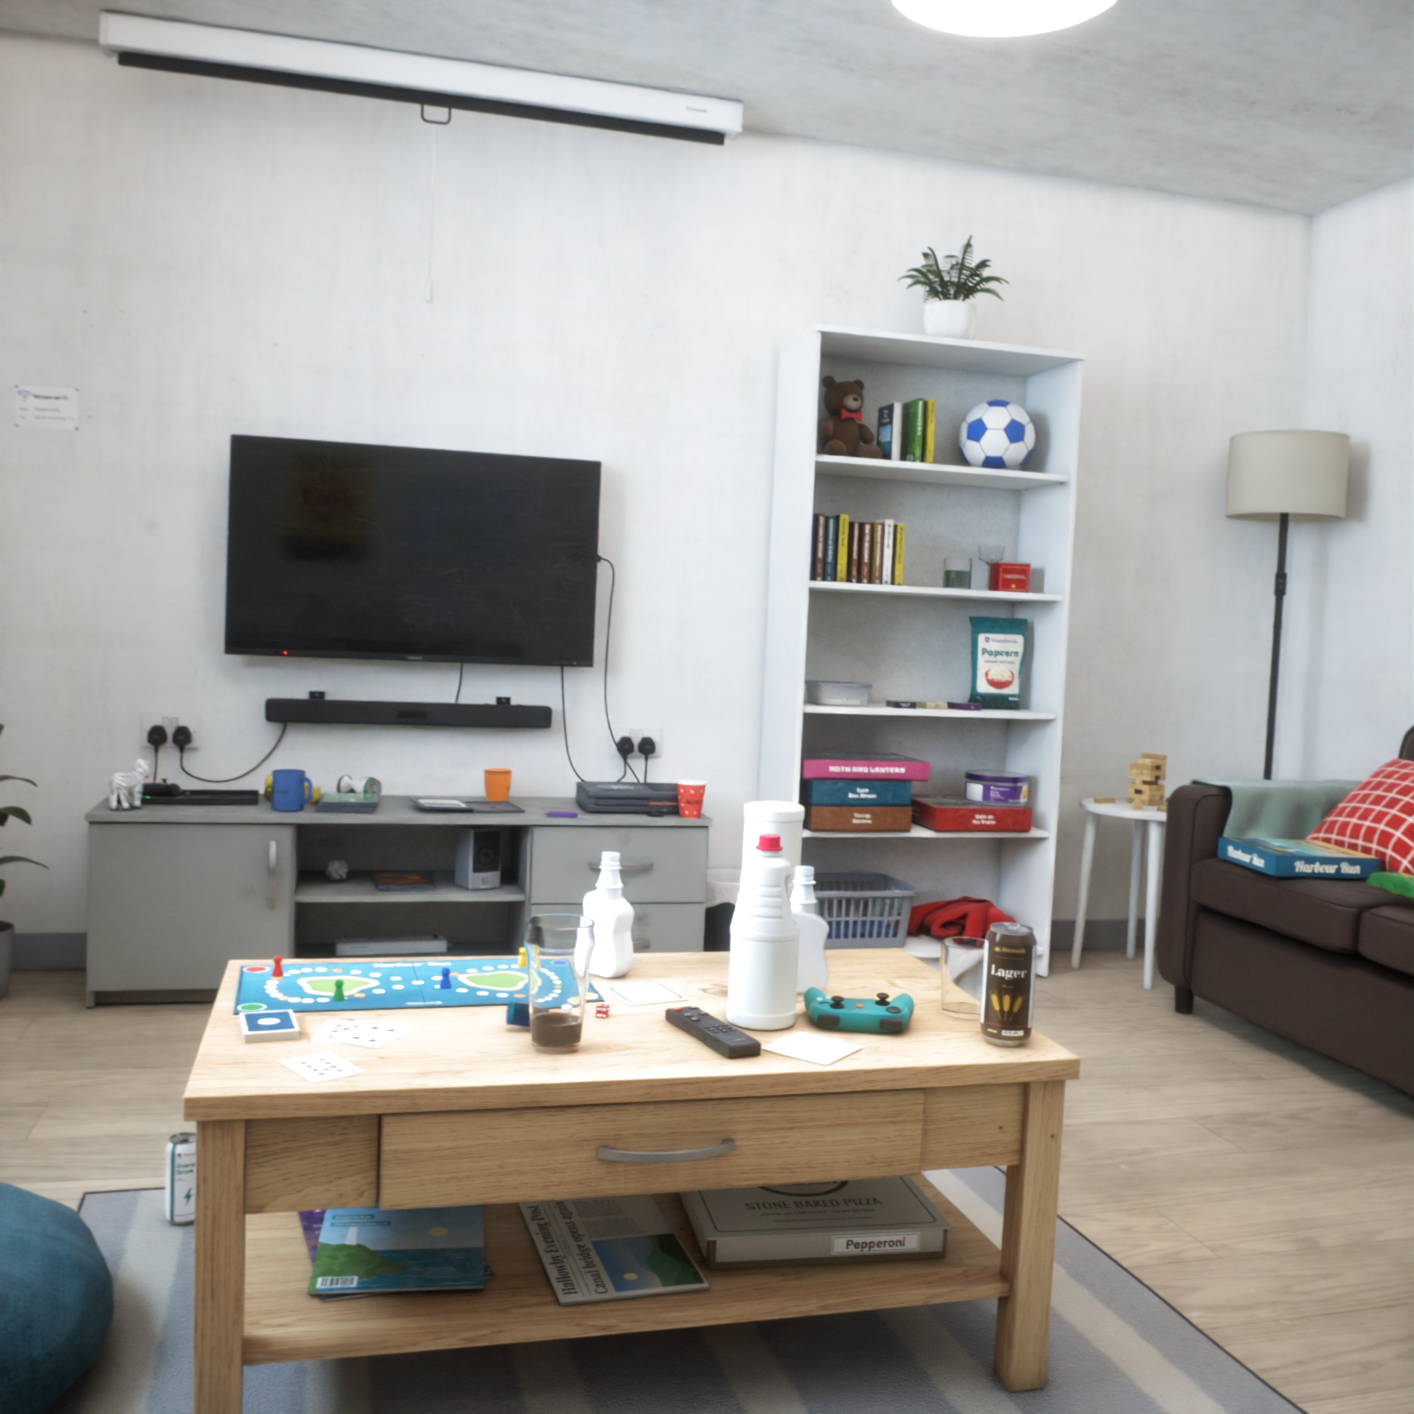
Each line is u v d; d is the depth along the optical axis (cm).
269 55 330.4
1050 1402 169.0
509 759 377.2
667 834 348.1
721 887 368.0
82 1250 170.8
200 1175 143.4
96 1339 160.0
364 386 360.9
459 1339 153.6
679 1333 182.2
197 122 345.9
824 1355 178.2
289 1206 147.2
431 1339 152.8
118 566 347.8
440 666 370.7
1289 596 439.6
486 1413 161.3
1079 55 323.9
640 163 376.2
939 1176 240.0
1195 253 423.0
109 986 315.4
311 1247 171.6
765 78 347.0
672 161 378.5
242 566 345.8
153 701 352.1
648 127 358.8
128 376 345.6
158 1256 196.5
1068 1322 189.5
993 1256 179.0
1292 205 424.8
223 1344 145.1
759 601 393.1
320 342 357.3
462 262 365.4
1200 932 343.2
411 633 357.8
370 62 336.6
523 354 371.2
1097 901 428.1
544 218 370.3
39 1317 154.0
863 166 393.0
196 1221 143.6
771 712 384.9
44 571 343.3
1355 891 295.7
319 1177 147.8
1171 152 384.8
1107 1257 210.7
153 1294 185.4
